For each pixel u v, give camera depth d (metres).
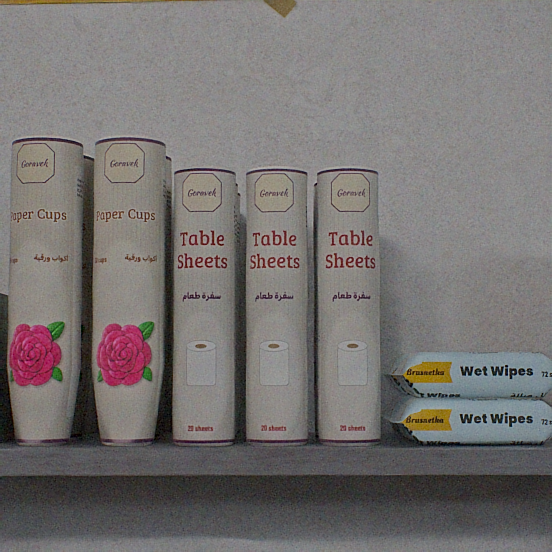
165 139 1.279
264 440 1.026
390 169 1.277
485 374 1.026
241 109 1.283
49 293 1.034
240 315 1.262
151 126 1.281
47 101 1.283
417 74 1.287
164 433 1.227
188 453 1.000
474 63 1.289
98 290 1.043
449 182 1.276
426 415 1.024
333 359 1.035
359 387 1.029
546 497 1.245
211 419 1.025
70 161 1.056
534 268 1.268
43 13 1.292
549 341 1.260
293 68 1.287
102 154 1.053
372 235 1.050
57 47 1.289
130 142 1.045
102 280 1.041
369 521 1.242
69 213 1.052
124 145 1.044
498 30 1.292
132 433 1.030
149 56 1.288
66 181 1.051
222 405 1.031
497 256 1.269
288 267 1.040
